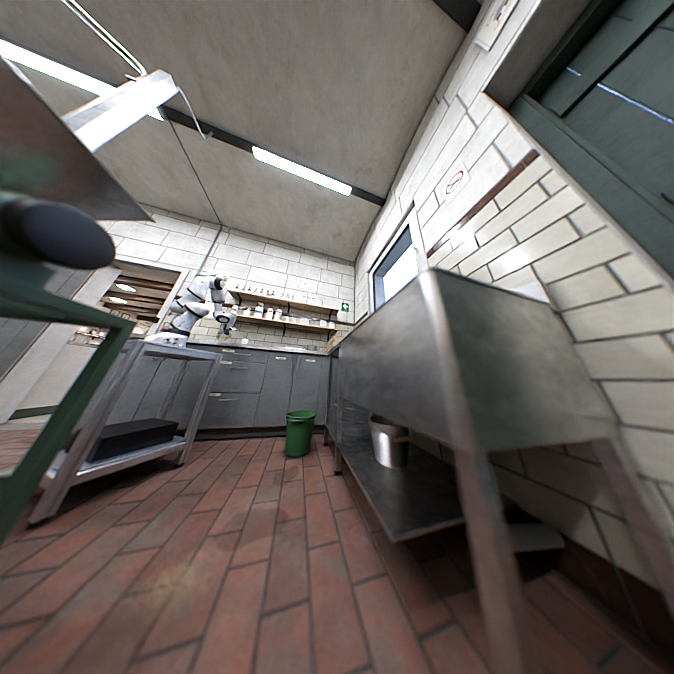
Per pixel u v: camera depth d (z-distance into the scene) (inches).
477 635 12.99
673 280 17.44
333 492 28.73
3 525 13.99
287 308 93.91
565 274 20.02
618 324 16.15
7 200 11.89
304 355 65.85
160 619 13.04
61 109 60.04
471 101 38.01
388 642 12.42
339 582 15.98
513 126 28.34
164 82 41.19
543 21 28.37
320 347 91.91
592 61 27.73
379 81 51.59
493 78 33.82
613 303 16.58
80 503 23.97
